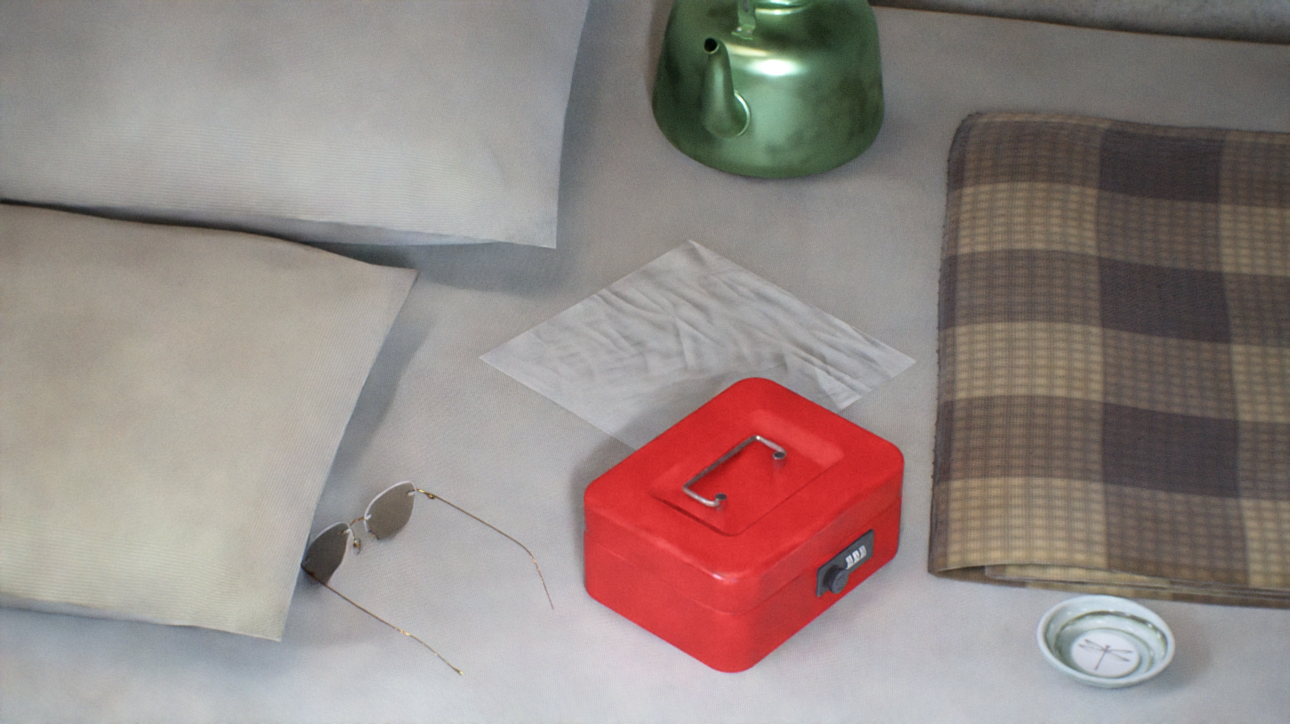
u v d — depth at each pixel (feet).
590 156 9.791
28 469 7.879
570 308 9.161
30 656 7.956
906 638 8.099
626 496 8.016
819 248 9.442
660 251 9.405
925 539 8.406
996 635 8.117
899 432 8.762
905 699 7.919
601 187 9.660
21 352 8.147
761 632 7.931
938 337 9.066
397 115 9.103
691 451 8.153
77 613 7.913
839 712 7.872
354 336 8.575
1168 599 8.228
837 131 9.633
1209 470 8.559
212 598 7.768
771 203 9.621
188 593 7.769
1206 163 9.731
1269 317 9.120
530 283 9.258
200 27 9.266
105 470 7.882
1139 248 9.363
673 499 8.059
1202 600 8.221
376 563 8.263
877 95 9.749
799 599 8.006
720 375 8.934
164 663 7.949
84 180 9.081
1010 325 9.031
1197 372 8.902
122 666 7.941
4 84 9.177
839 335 9.099
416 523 8.394
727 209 9.588
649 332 9.082
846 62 9.565
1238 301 9.177
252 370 8.230
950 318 9.108
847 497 8.021
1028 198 9.528
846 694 7.925
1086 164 9.671
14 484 7.858
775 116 9.554
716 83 9.406
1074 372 8.847
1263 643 8.122
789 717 7.857
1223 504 8.440
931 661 8.035
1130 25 10.870
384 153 9.049
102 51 9.200
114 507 7.832
